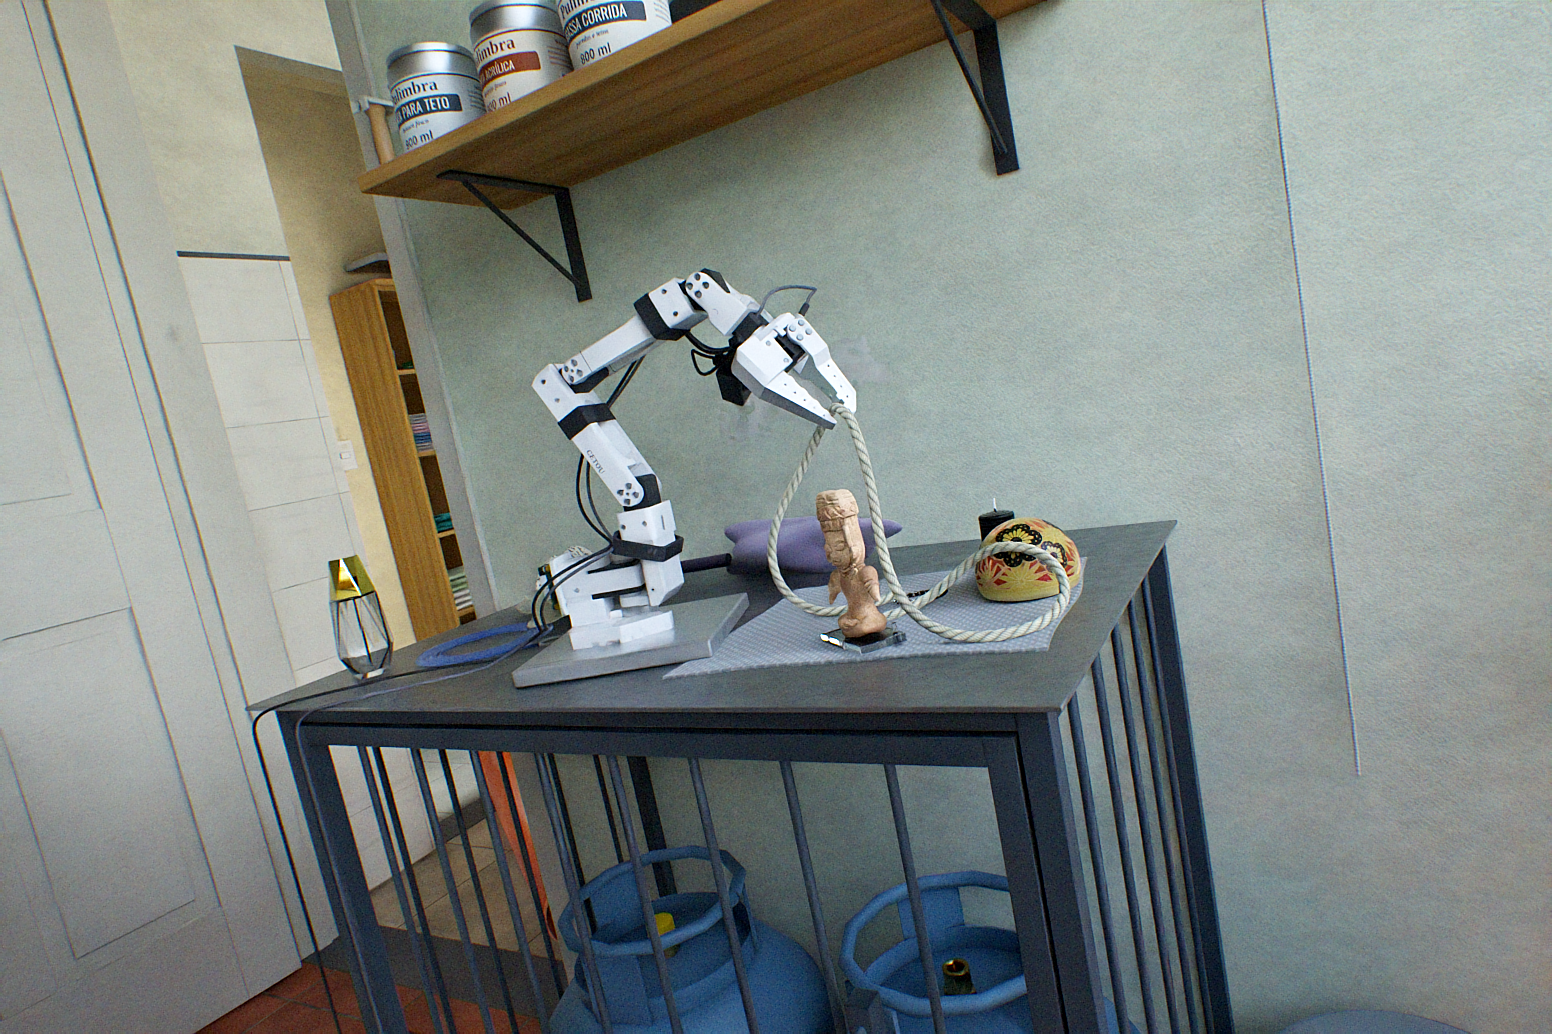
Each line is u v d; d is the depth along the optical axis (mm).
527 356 1319
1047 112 919
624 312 1220
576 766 1451
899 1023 893
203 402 1953
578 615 829
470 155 1016
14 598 1623
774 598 939
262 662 2004
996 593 732
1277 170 836
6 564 1618
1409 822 898
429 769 3162
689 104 993
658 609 855
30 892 1615
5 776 1600
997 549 721
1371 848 920
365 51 1339
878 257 1036
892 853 1198
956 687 566
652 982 1035
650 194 1162
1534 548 804
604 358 774
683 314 752
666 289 750
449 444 1419
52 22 1777
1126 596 693
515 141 1000
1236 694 951
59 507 1695
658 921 1075
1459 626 844
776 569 814
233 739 1894
